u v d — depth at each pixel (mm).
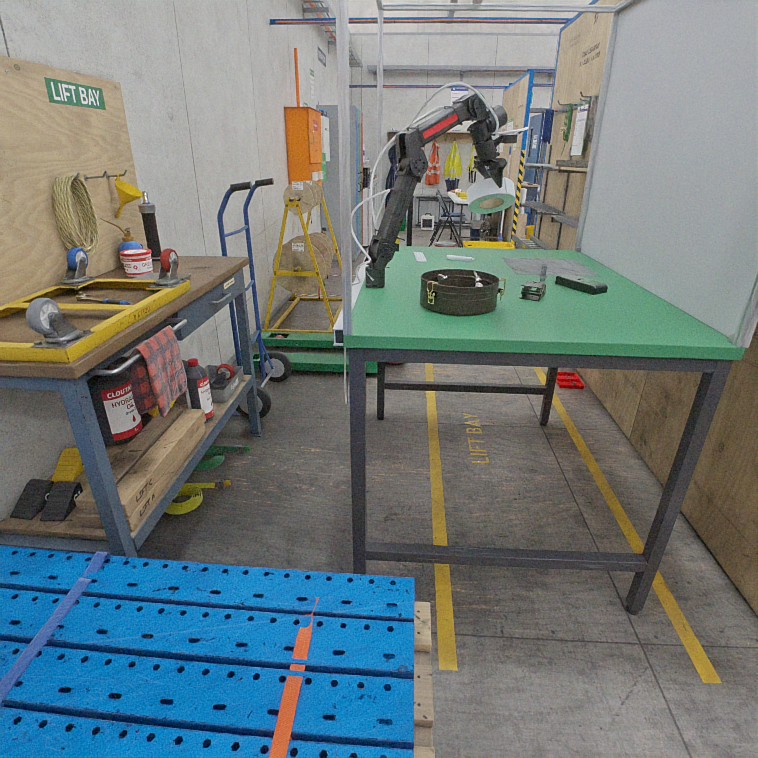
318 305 4323
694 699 1177
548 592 1488
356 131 5571
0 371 977
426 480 2009
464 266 1746
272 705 709
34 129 1358
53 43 1432
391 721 734
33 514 1300
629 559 1330
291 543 1674
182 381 1328
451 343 1063
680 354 1039
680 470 1180
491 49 7792
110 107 1704
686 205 1263
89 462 1089
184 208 2363
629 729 1116
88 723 677
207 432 1724
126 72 1820
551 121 3549
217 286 1721
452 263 1792
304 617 851
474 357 1084
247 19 3091
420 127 1313
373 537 1705
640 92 1529
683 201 1277
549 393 2337
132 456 1427
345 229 975
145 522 1296
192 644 798
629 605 1407
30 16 1334
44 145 1401
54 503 1315
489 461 2137
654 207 1433
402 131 1416
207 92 2554
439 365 3110
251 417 2279
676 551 1642
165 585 909
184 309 1472
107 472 1127
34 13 1348
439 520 1787
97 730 694
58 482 1357
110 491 1141
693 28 1230
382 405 2423
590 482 2000
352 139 5493
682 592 1483
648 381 2115
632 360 1063
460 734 1111
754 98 1003
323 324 3840
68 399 1018
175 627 827
